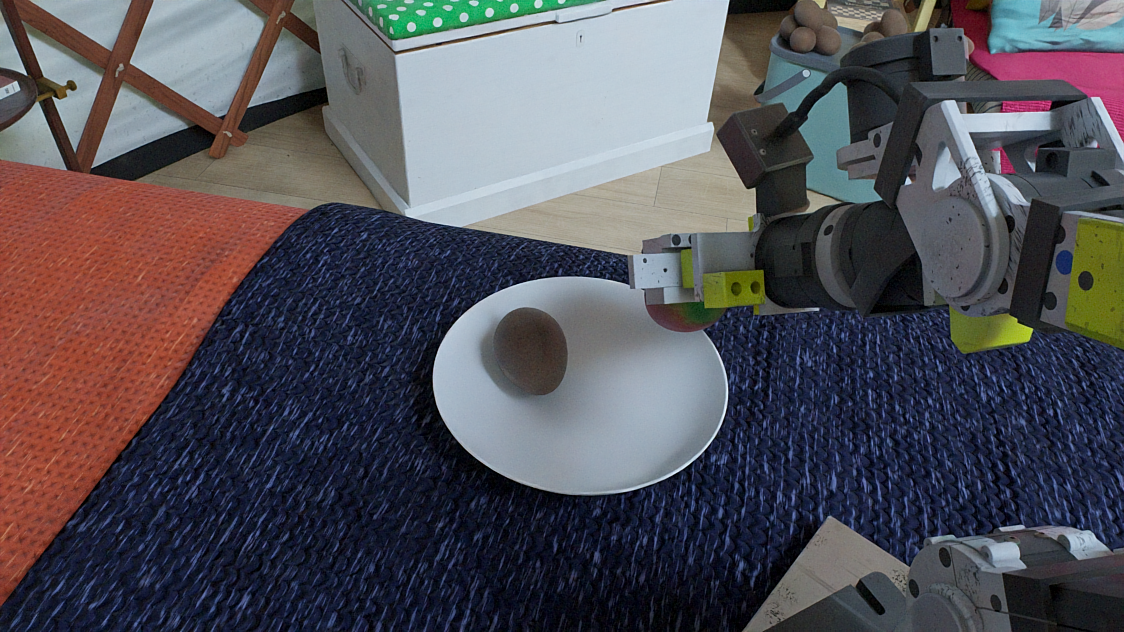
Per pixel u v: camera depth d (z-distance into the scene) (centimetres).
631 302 70.7
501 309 69.2
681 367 67.0
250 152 205.0
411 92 160.2
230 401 63.1
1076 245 26.4
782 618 50.9
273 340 68.4
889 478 61.9
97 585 51.2
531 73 173.1
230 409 62.6
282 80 210.2
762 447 63.4
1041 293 28.5
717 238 47.2
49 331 69.9
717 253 47.2
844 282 43.5
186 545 54.0
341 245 78.4
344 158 205.3
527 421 63.6
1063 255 27.6
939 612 34.7
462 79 164.7
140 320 71.2
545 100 179.7
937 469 62.8
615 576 54.4
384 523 56.4
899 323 75.5
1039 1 180.6
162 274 75.3
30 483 59.1
